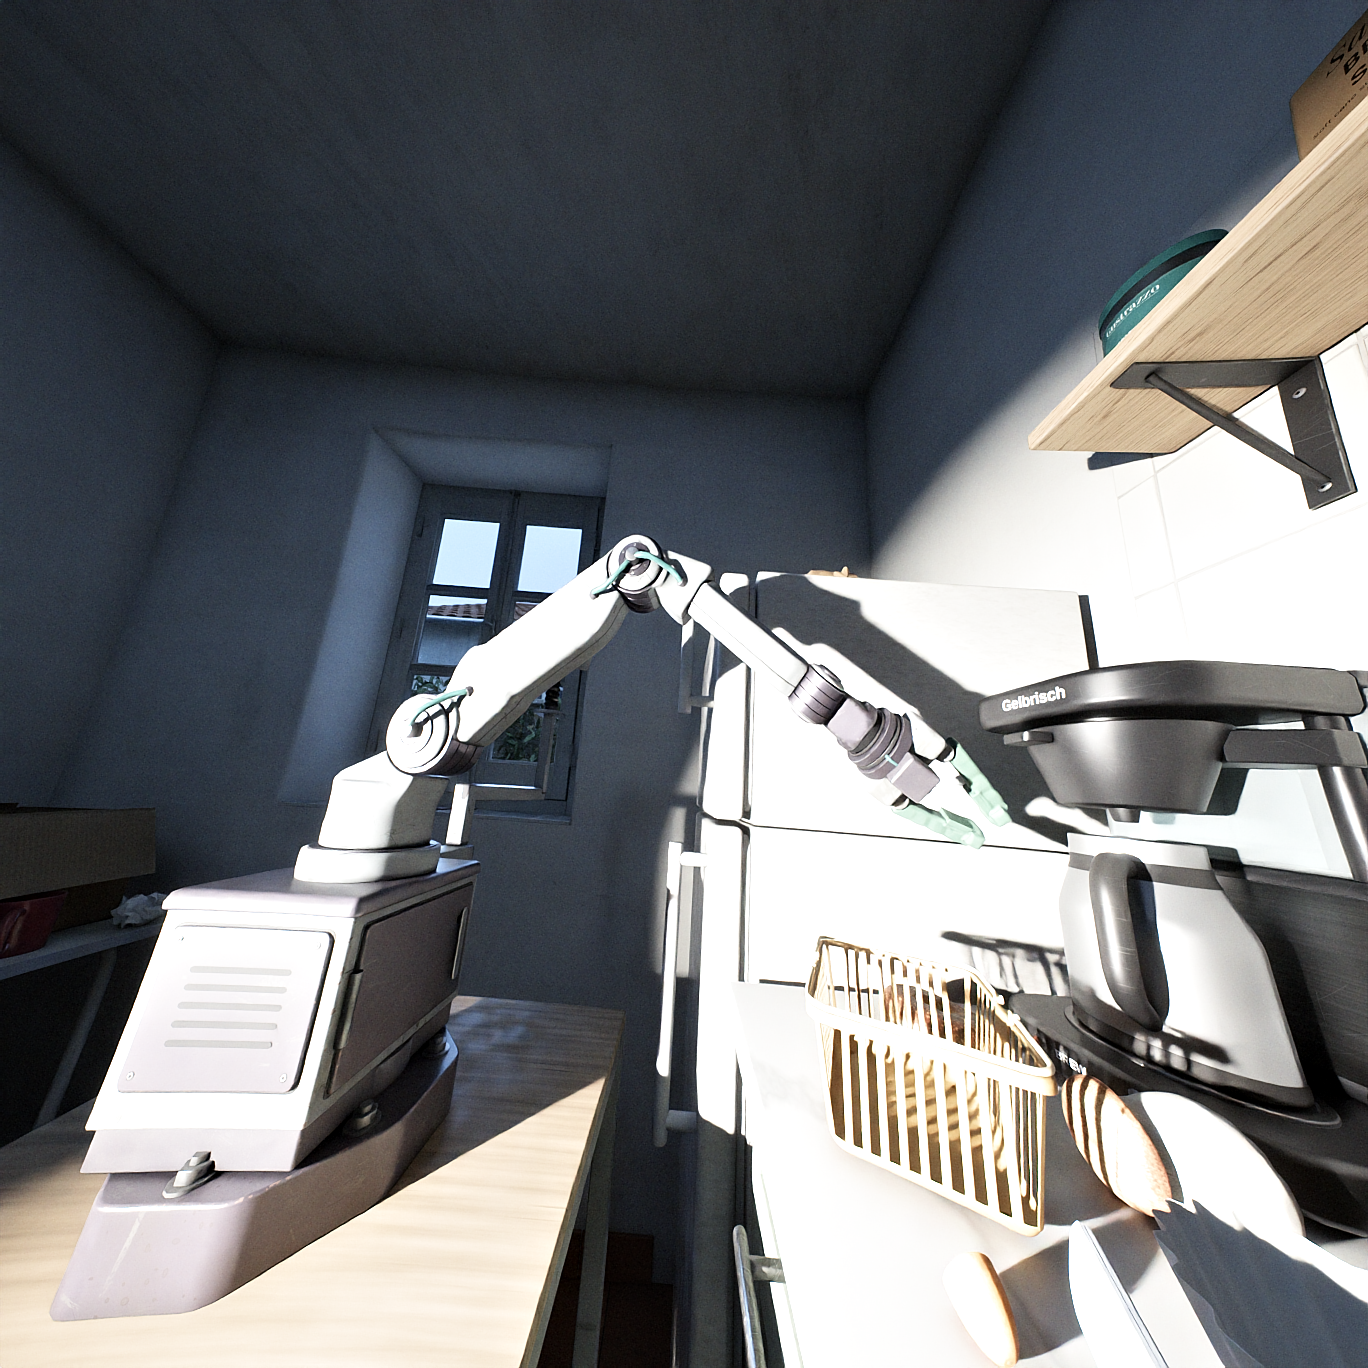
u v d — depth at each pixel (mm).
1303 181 351
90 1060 1174
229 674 1392
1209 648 520
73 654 1334
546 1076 486
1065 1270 220
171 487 1530
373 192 1199
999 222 952
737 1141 509
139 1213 293
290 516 1515
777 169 1081
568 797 1555
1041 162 853
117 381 1406
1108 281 690
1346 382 446
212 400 1612
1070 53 820
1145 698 349
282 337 1614
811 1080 334
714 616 426
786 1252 227
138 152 1210
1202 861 358
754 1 884
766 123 1017
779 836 571
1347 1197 269
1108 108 730
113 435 1397
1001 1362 178
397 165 1144
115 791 1315
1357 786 331
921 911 552
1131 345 452
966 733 601
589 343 1513
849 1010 390
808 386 1601
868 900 554
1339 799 334
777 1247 356
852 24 900
